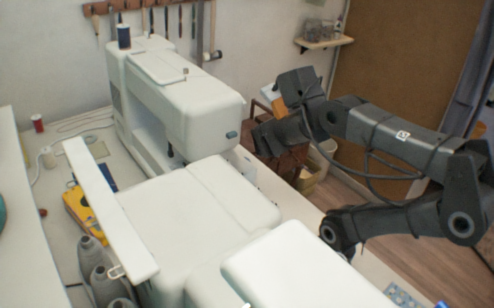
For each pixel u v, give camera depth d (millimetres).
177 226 386
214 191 441
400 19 1479
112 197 348
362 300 78
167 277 330
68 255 632
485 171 389
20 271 312
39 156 875
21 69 898
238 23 1344
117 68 765
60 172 832
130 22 1057
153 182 443
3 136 502
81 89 1069
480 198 344
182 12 1159
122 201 409
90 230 647
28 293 293
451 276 1588
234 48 1404
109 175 839
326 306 77
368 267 675
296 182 1944
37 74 942
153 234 373
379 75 1688
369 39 1660
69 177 821
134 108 834
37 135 955
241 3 1298
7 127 524
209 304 313
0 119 543
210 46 1275
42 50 914
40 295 294
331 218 598
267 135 662
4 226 356
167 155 791
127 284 599
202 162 486
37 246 342
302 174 1986
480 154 389
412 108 1594
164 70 685
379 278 652
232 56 1421
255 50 1485
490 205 361
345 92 1910
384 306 77
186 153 628
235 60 1444
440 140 390
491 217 358
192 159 631
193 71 690
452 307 1430
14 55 862
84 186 357
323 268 86
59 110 1054
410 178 419
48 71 961
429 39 1397
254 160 946
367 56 1707
